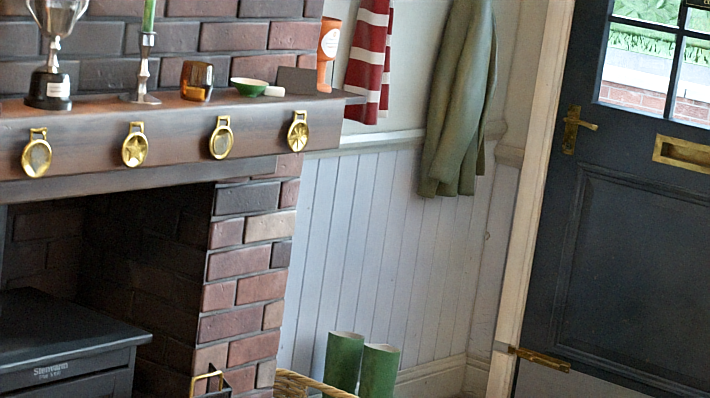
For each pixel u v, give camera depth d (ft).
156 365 12.621
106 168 10.406
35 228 12.542
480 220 18.000
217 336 12.490
